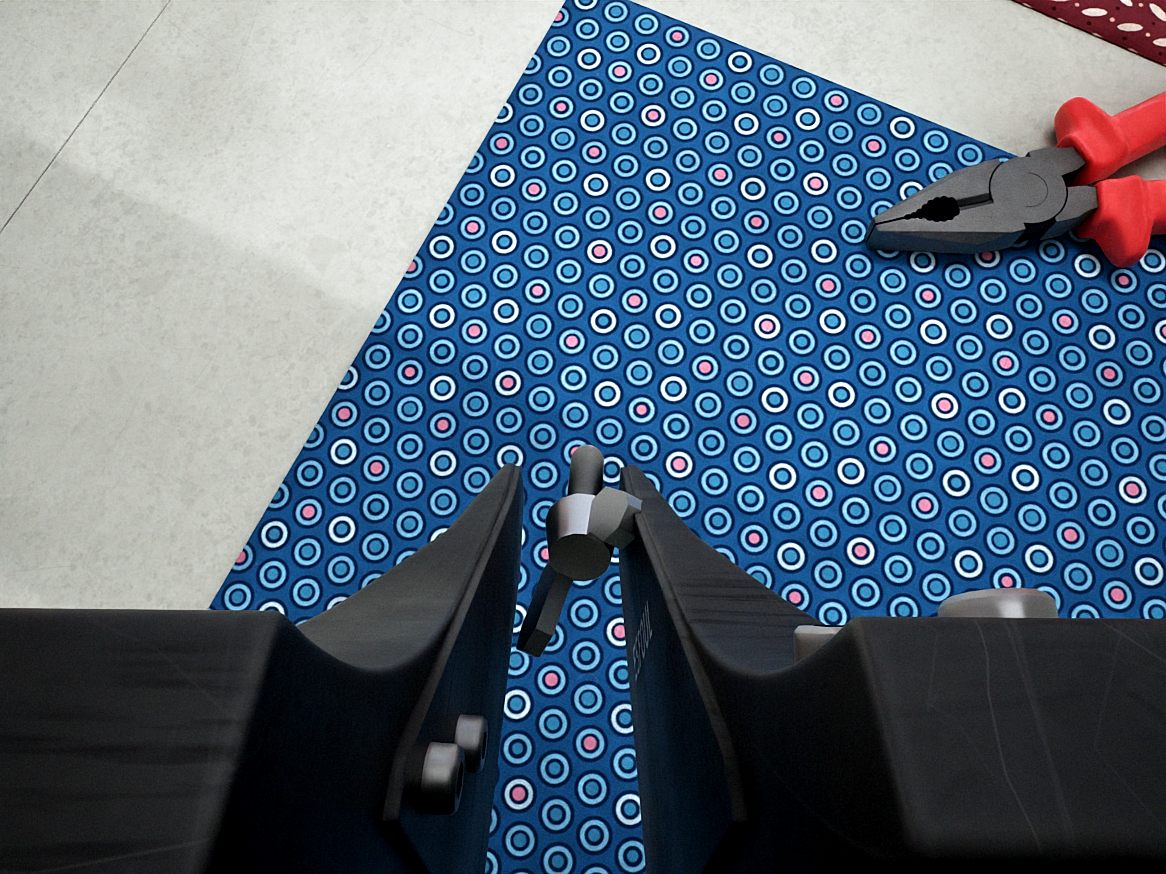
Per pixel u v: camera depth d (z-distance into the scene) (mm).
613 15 358
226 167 348
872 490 308
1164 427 310
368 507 312
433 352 325
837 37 354
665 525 117
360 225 340
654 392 319
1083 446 309
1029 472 308
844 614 298
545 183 341
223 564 310
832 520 306
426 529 309
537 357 324
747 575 100
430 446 317
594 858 282
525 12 361
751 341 323
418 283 332
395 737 65
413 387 322
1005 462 309
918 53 351
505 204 339
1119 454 308
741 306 326
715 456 313
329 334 329
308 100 354
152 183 347
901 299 325
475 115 350
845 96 346
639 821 284
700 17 358
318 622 84
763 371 320
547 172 342
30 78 361
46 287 338
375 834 60
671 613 91
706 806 74
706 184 339
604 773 288
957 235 314
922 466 309
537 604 140
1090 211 314
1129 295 322
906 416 314
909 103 345
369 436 318
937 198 318
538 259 333
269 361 327
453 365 324
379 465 316
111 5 368
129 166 349
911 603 298
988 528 303
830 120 344
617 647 298
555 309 328
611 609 301
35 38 365
